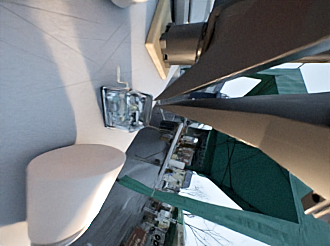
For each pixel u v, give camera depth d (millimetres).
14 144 55
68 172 50
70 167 52
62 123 73
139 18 104
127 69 113
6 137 52
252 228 718
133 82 130
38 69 54
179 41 132
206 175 3225
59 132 73
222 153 3271
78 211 60
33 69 52
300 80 1360
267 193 1360
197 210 818
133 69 122
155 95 208
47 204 51
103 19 74
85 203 60
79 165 55
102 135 112
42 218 53
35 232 57
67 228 62
